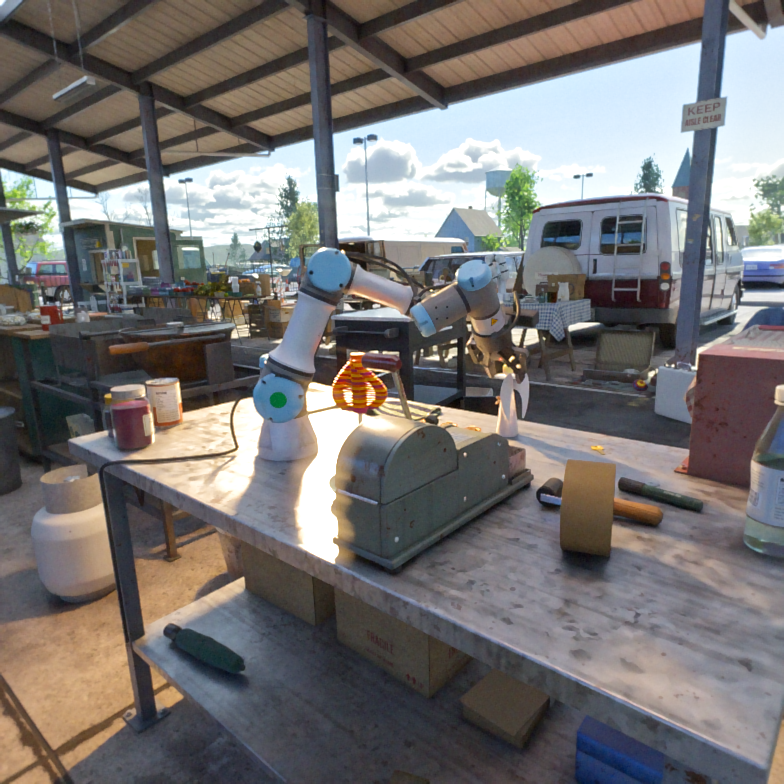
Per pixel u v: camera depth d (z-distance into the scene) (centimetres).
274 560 151.2
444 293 101.1
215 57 993.1
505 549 75.2
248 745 109.6
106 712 150.7
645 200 641.0
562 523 69.2
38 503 290.3
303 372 99.5
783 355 90.0
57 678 164.0
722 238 830.2
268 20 861.0
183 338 232.4
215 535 249.8
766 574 67.6
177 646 139.1
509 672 56.7
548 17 768.9
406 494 71.3
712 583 66.0
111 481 132.4
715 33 483.5
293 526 83.7
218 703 120.4
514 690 117.1
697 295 554.2
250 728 113.6
